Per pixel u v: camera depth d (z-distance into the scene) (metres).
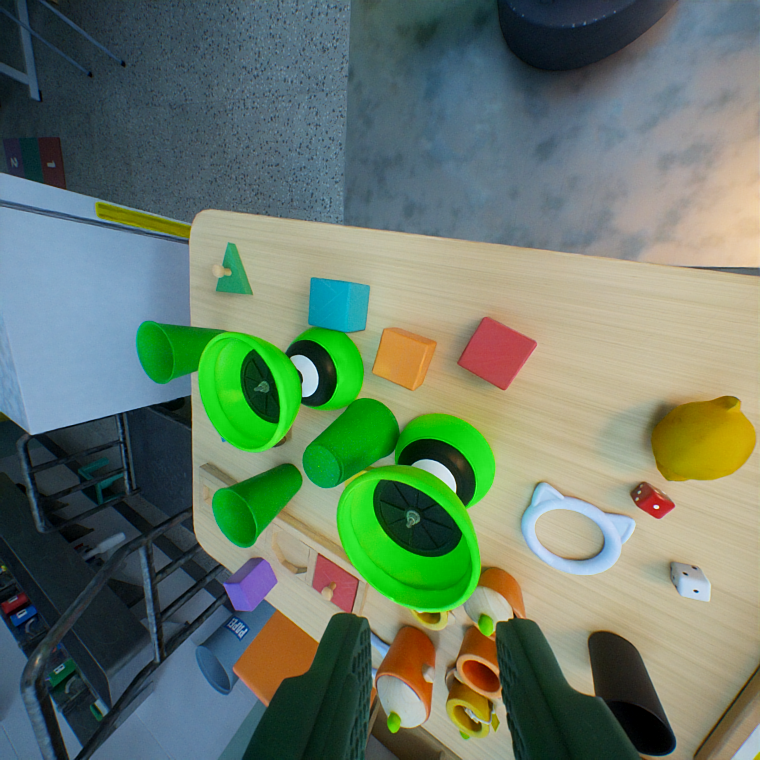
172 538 2.286
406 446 0.306
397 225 0.350
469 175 0.306
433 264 0.295
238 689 1.602
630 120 0.245
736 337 0.210
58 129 1.842
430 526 0.238
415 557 0.249
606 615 0.288
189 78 1.289
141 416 1.505
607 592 0.284
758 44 0.209
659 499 0.234
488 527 0.325
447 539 0.233
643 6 0.207
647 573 0.265
